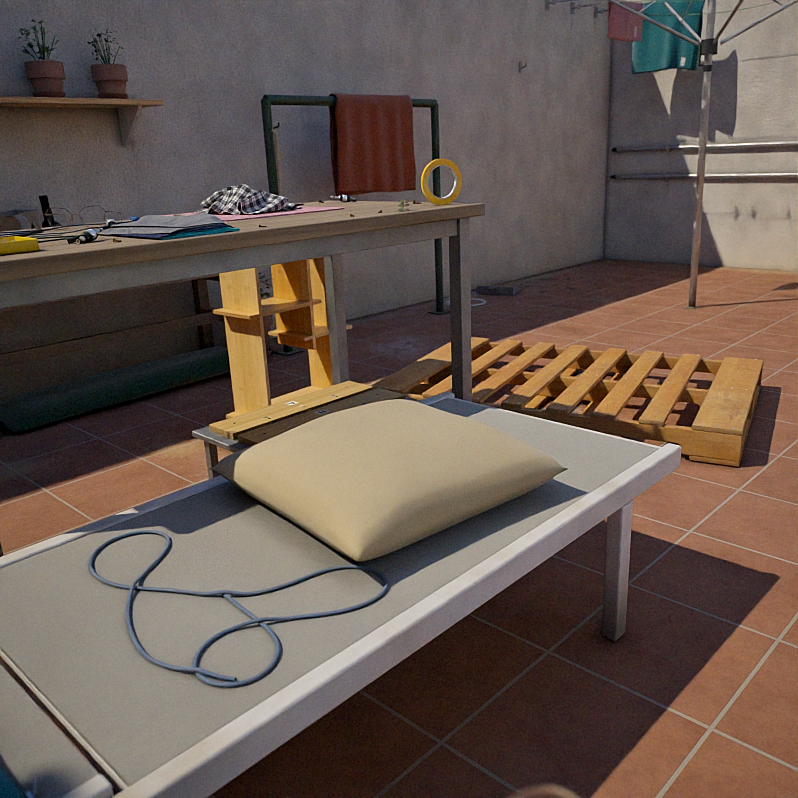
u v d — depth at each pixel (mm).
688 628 1446
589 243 5990
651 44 5232
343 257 4165
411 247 4538
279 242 1479
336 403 2136
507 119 4968
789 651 1369
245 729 784
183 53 3288
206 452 2030
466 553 1116
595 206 5953
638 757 1147
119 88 2966
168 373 3063
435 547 1136
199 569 1103
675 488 2032
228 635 947
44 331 3080
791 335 3546
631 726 1209
